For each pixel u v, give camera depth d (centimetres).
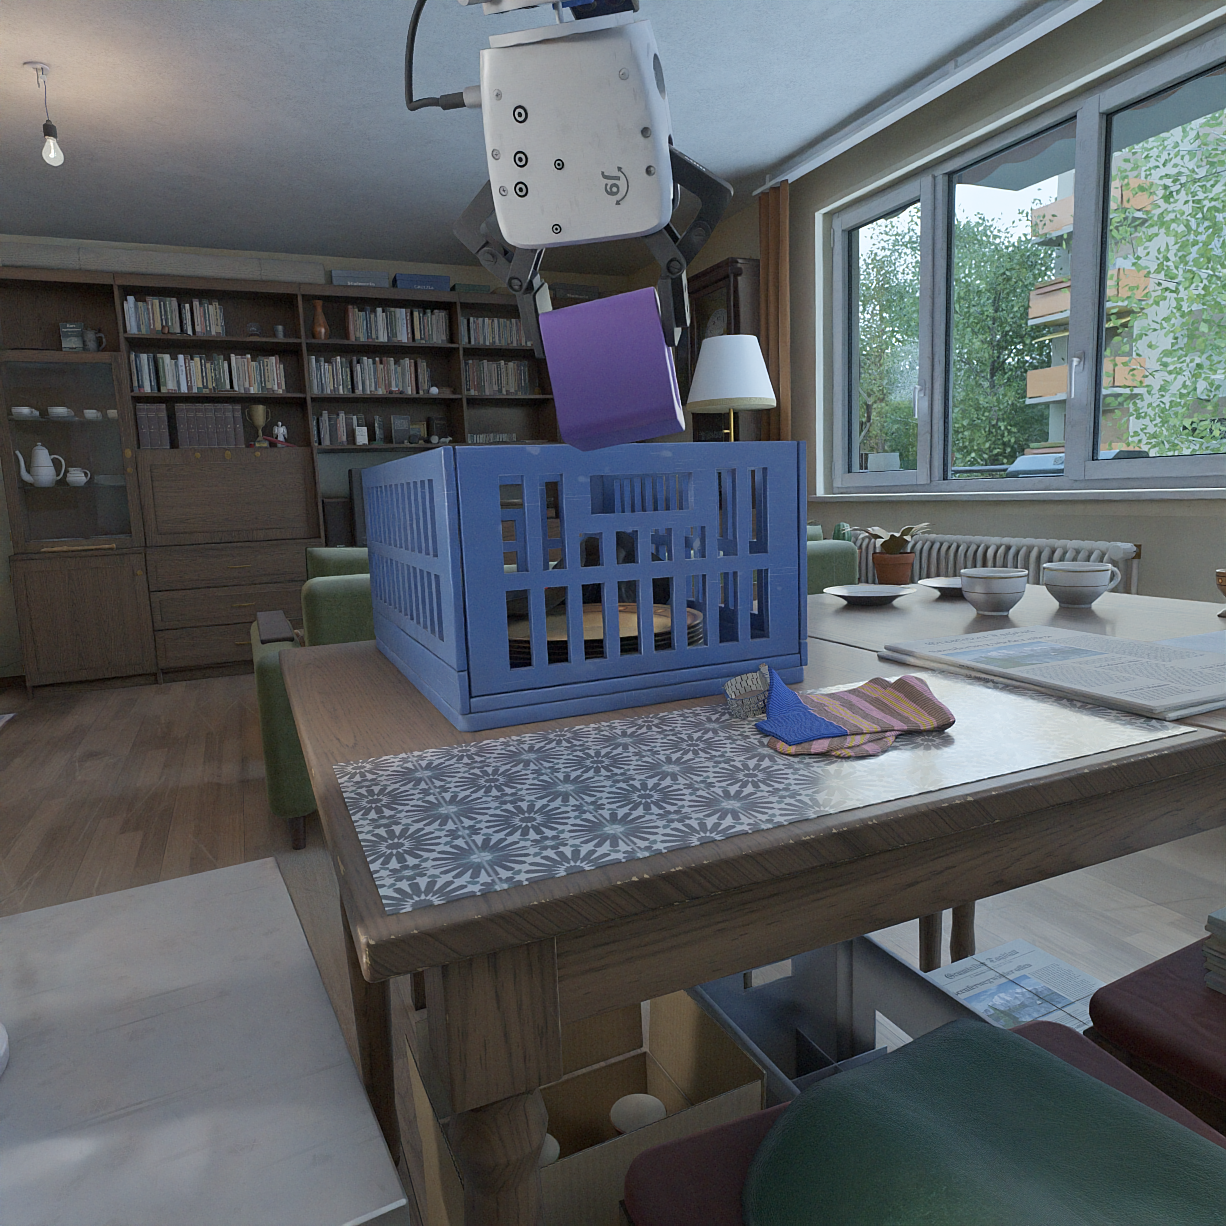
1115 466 283.9
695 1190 58.5
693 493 76.7
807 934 55.6
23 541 435.3
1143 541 270.0
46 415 462.2
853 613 126.5
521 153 45.4
